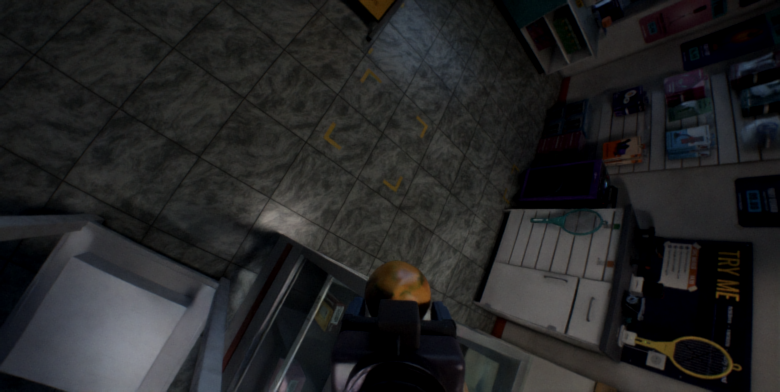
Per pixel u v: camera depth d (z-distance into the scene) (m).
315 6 1.231
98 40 0.782
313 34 1.227
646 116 1.842
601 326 1.163
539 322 1.411
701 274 1.171
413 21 1.581
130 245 0.752
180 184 0.939
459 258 1.786
